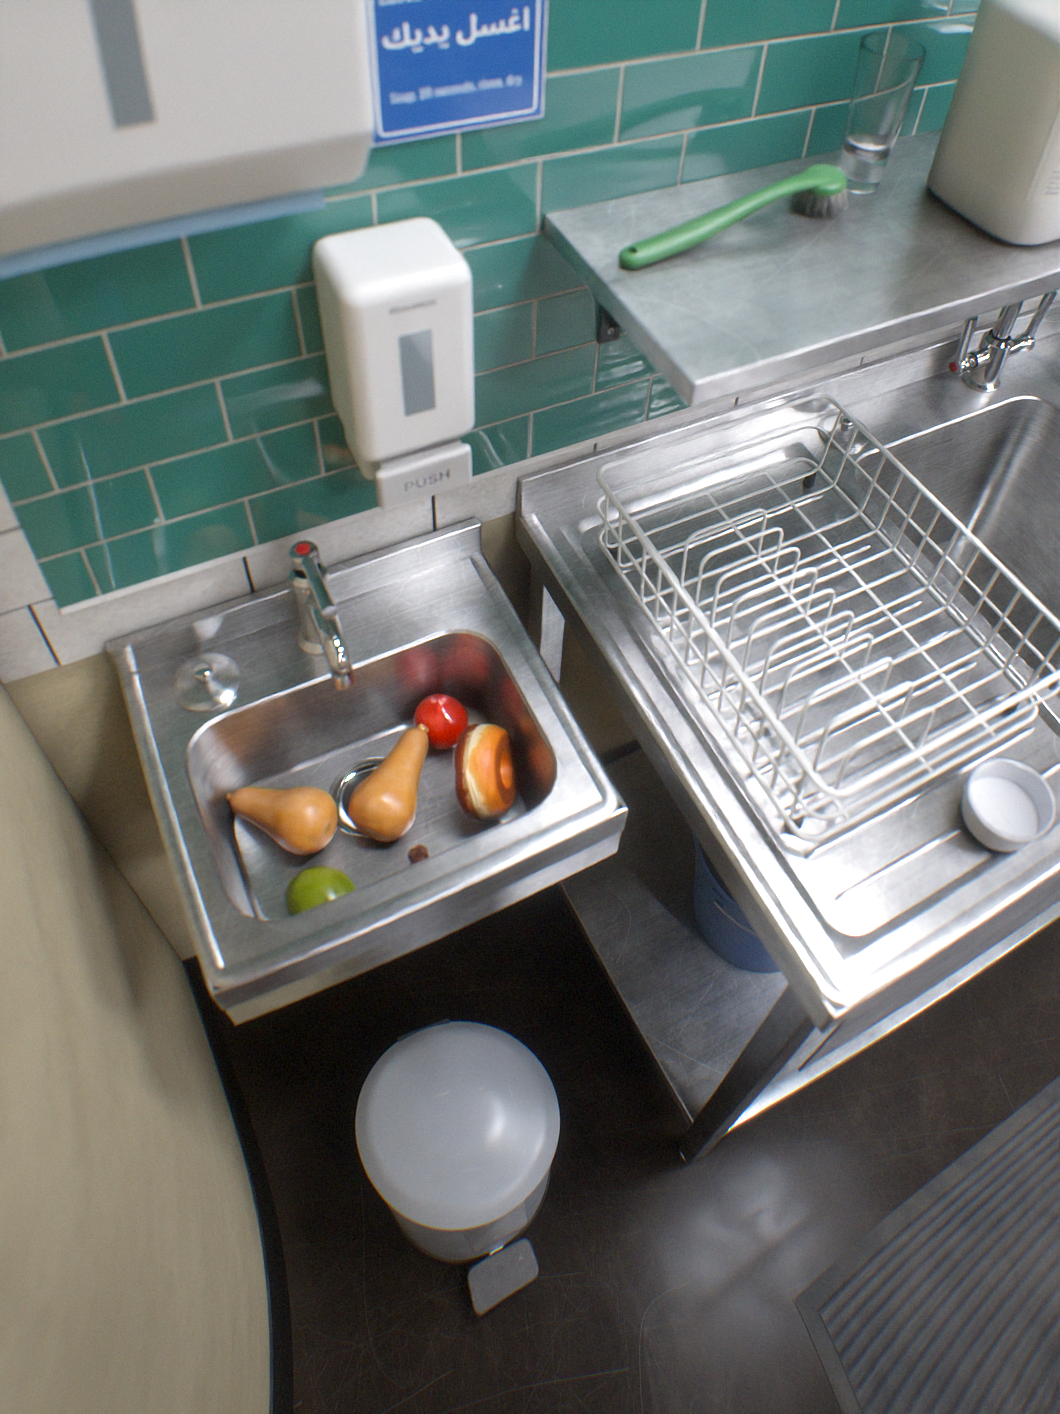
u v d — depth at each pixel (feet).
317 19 1.916
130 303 2.569
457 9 2.487
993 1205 4.665
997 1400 4.287
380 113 2.565
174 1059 3.644
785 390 4.256
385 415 2.814
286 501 3.273
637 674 3.419
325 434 3.172
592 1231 4.492
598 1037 5.193
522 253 3.092
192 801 3.058
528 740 3.458
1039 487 4.850
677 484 4.081
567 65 2.751
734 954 4.783
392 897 2.905
